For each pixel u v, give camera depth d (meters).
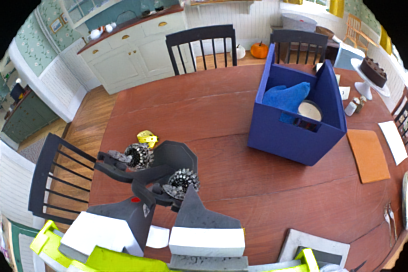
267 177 0.400
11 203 0.785
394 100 0.940
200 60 2.020
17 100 1.446
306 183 0.370
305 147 0.315
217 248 0.065
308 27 1.197
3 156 0.744
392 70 0.740
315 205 0.339
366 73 0.371
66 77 1.809
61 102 1.772
